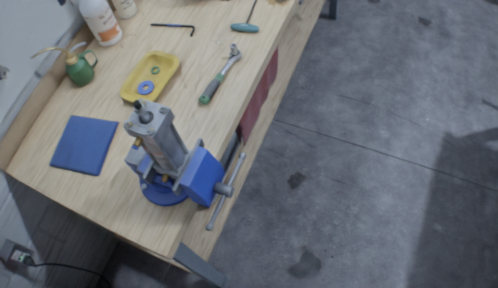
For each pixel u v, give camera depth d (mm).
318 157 1899
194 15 1202
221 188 819
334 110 2014
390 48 2169
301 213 1777
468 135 1847
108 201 930
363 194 1781
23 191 1133
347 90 2063
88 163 983
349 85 2077
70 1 1003
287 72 1895
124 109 1058
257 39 1118
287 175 1875
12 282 1160
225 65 1064
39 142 1045
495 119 1868
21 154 1034
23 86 992
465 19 2225
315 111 2025
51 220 1302
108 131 1023
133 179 951
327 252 1676
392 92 2024
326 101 2046
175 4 1241
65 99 1108
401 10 2308
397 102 1991
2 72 876
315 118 2005
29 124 1063
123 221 900
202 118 1010
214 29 1160
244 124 1163
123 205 920
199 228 1576
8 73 925
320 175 1854
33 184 980
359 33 2247
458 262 1561
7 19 861
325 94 2067
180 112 1028
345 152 1894
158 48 1152
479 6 2271
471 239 1600
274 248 1715
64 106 1095
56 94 1123
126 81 1074
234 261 1708
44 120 1081
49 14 994
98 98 1090
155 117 643
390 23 2263
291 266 1667
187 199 909
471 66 2047
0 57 881
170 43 1155
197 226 1581
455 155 1807
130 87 1077
